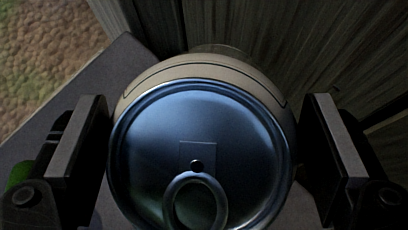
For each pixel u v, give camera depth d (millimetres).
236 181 102
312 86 268
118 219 388
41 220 73
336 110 101
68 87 436
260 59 301
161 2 377
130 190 106
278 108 101
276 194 103
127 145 103
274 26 243
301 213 380
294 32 230
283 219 379
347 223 82
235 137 99
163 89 100
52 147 98
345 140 91
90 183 99
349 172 82
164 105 99
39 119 426
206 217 106
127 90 110
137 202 107
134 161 104
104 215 390
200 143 99
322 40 214
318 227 375
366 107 233
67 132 96
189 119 99
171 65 105
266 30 256
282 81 301
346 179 82
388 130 234
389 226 70
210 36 347
